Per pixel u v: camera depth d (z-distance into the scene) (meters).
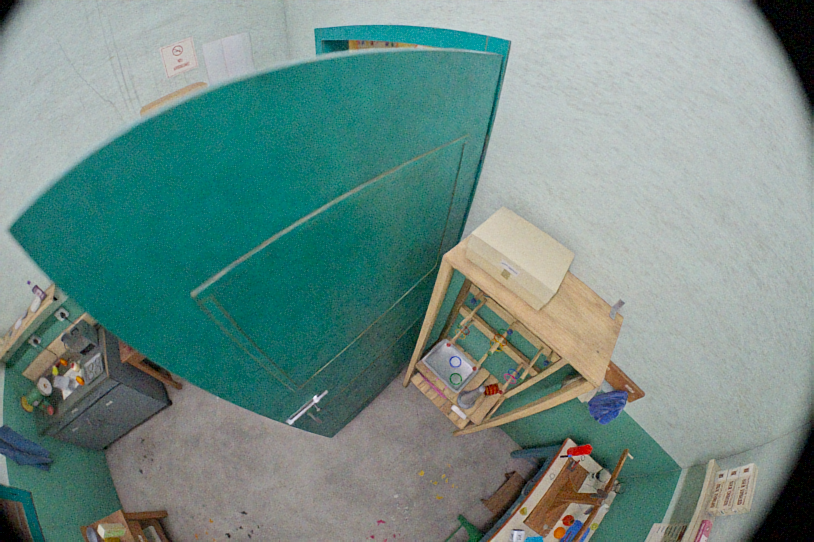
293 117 0.284
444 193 0.744
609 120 0.435
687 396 0.464
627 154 0.442
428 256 0.943
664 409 0.561
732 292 0.290
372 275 0.696
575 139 0.539
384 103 0.377
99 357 1.086
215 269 0.321
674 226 0.408
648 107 0.335
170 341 0.307
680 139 0.305
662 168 0.378
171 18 0.663
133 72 0.716
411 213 0.663
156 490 1.157
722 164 0.233
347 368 0.987
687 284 0.418
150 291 0.250
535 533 0.734
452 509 1.359
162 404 1.569
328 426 1.378
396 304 0.965
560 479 0.891
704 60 0.152
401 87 0.379
